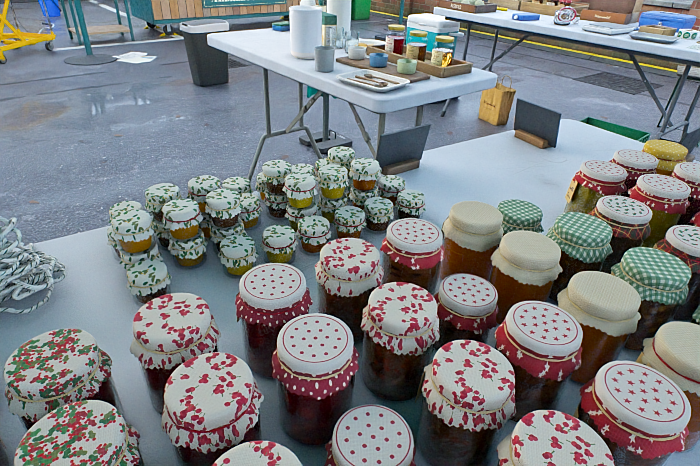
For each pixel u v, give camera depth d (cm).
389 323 44.6
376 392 49.8
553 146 111.4
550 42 613.7
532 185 95.6
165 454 44.1
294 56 185.6
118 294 62.9
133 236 60.8
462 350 41.8
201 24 384.3
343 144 300.1
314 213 76.0
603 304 47.9
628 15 291.0
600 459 33.5
